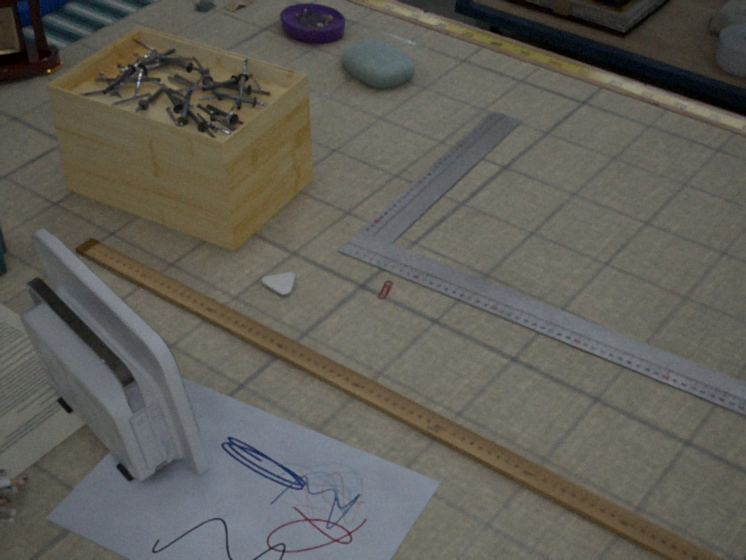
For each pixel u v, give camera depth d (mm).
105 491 1108
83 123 1401
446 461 1134
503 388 1211
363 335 1275
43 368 1187
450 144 1566
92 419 1120
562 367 1234
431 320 1293
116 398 1039
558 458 1136
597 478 1116
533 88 1677
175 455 1109
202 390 1211
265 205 1420
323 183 1498
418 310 1306
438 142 1570
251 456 1140
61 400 1196
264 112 1352
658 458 1135
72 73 1423
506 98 1656
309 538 1064
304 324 1289
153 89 1432
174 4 1890
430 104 1645
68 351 1086
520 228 1421
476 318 1295
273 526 1074
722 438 1155
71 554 1052
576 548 1053
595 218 1436
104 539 1064
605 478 1116
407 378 1223
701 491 1103
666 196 1470
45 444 1154
